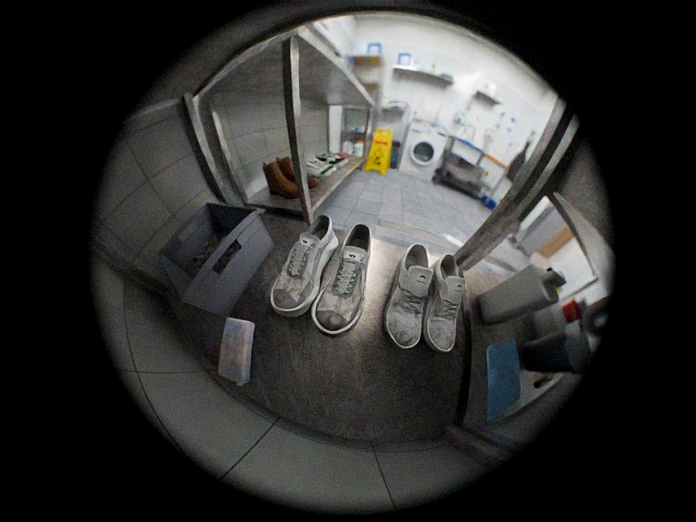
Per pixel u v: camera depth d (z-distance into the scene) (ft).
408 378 0.693
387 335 0.868
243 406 0.388
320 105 2.860
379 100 3.978
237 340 0.670
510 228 0.715
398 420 0.464
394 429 0.412
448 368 0.702
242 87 0.657
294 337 0.863
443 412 0.443
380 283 1.227
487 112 2.201
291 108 0.733
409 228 2.812
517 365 0.482
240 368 0.543
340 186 3.902
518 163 2.645
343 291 0.899
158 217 0.597
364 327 0.965
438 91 2.627
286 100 0.661
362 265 0.973
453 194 4.992
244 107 1.059
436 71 1.793
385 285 1.216
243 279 1.005
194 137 0.623
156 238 0.617
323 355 0.803
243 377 0.512
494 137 2.882
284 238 1.502
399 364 0.773
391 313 0.926
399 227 2.796
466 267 1.336
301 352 0.796
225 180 1.553
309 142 3.461
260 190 2.370
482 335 0.843
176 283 0.480
